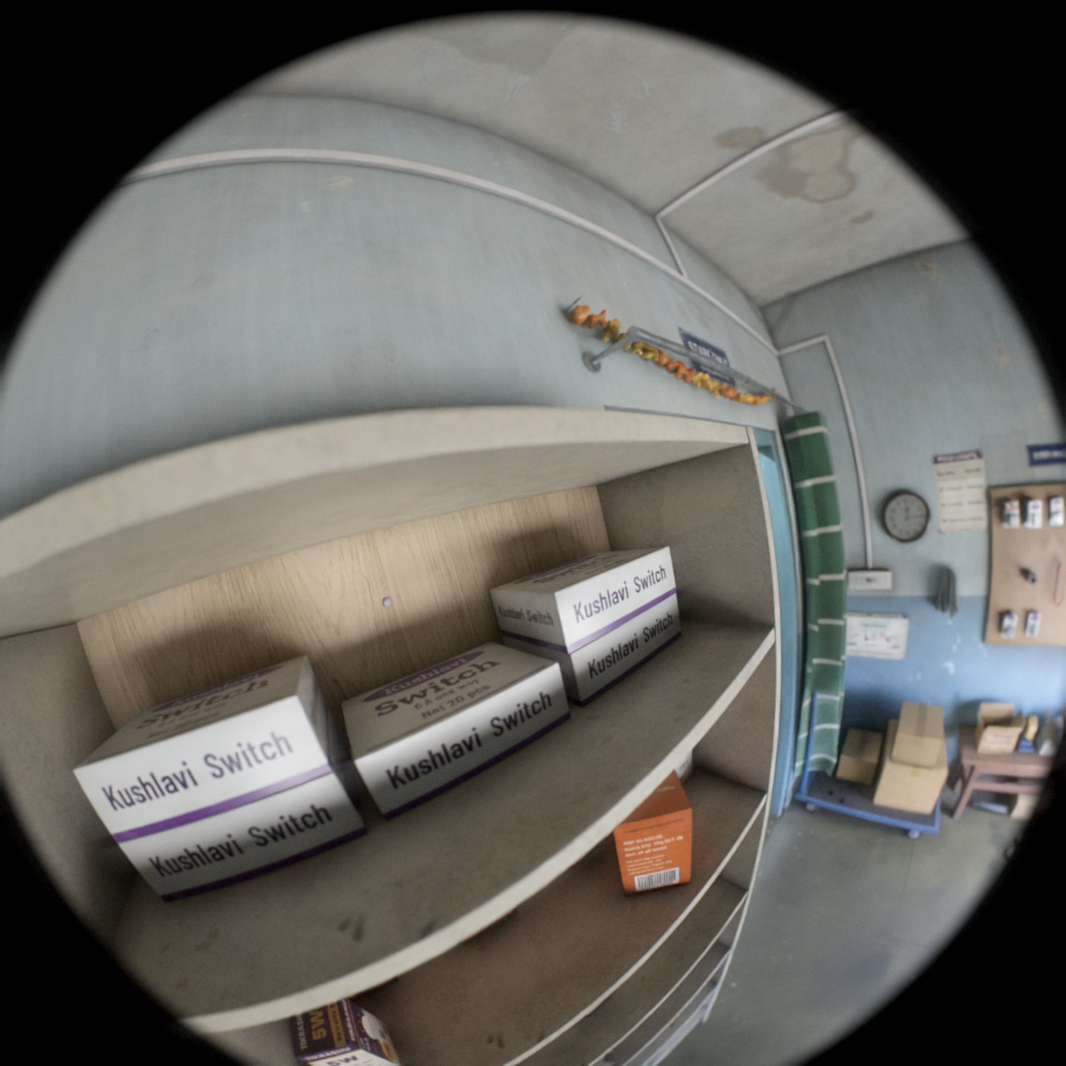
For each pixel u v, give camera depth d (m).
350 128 0.255
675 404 0.667
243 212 0.210
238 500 0.090
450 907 0.124
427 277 0.359
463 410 0.125
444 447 0.121
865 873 0.831
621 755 0.216
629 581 0.325
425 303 0.359
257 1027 0.089
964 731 0.838
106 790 0.092
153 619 0.201
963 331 0.554
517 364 0.437
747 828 0.326
